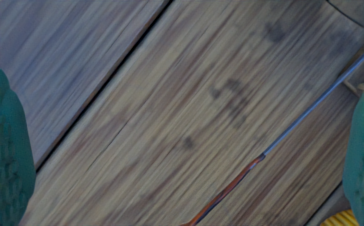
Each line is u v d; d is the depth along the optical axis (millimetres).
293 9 227
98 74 215
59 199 227
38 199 225
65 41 207
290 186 255
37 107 213
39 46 206
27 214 226
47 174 222
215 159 240
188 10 216
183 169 238
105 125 222
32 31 203
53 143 220
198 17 218
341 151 256
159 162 234
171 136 231
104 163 227
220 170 243
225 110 234
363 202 101
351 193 109
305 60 236
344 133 253
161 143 231
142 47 217
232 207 250
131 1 209
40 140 217
